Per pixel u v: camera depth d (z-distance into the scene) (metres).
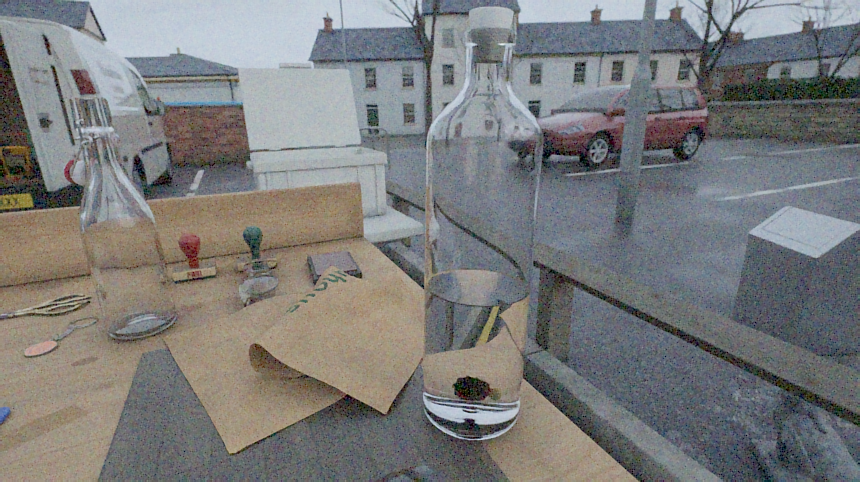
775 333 1.958
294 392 0.379
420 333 0.475
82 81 3.559
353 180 1.378
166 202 0.698
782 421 1.247
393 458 0.307
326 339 0.410
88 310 0.557
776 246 1.935
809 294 1.795
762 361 1.064
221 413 0.351
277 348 0.378
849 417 0.937
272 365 0.414
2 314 0.537
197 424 0.345
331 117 1.630
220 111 9.300
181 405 0.368
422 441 0.322
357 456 0.310
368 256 0.740
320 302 0.447
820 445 1.136
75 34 3.655
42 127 3.108
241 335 0.475
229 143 9.538
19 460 0.315
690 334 1.220
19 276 0.644
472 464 0.300
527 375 1.729
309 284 0.625
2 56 4.734
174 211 0.706
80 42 3.694
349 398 0.372
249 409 0.352
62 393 0.390
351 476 0.293
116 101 4.258
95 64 3.926
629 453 1.298
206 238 0.738
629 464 1.293
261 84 1.549
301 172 1.306
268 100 1.551
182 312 0.545
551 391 1.605
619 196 4.014
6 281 0.639
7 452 0.323
